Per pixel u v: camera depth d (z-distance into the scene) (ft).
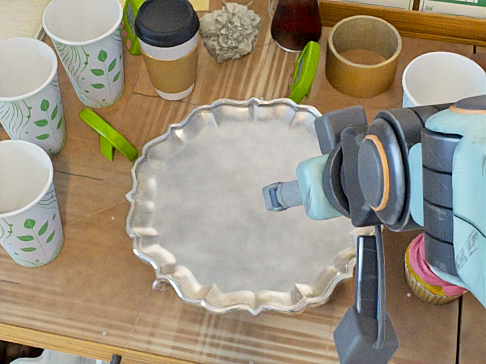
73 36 2.633
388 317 1.256
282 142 2.530
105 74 2.552
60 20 2.551
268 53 2.836
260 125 2.573
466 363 2.140
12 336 2.315
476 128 0.736
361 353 1.212
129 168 2.546
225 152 2.510
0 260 2.354
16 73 2.489
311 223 2.349
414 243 2.219
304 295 2.191
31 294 2.286
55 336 2.233
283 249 2.298
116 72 2.592
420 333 2.194
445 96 2.449
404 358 2.152
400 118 0.934
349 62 2.589
